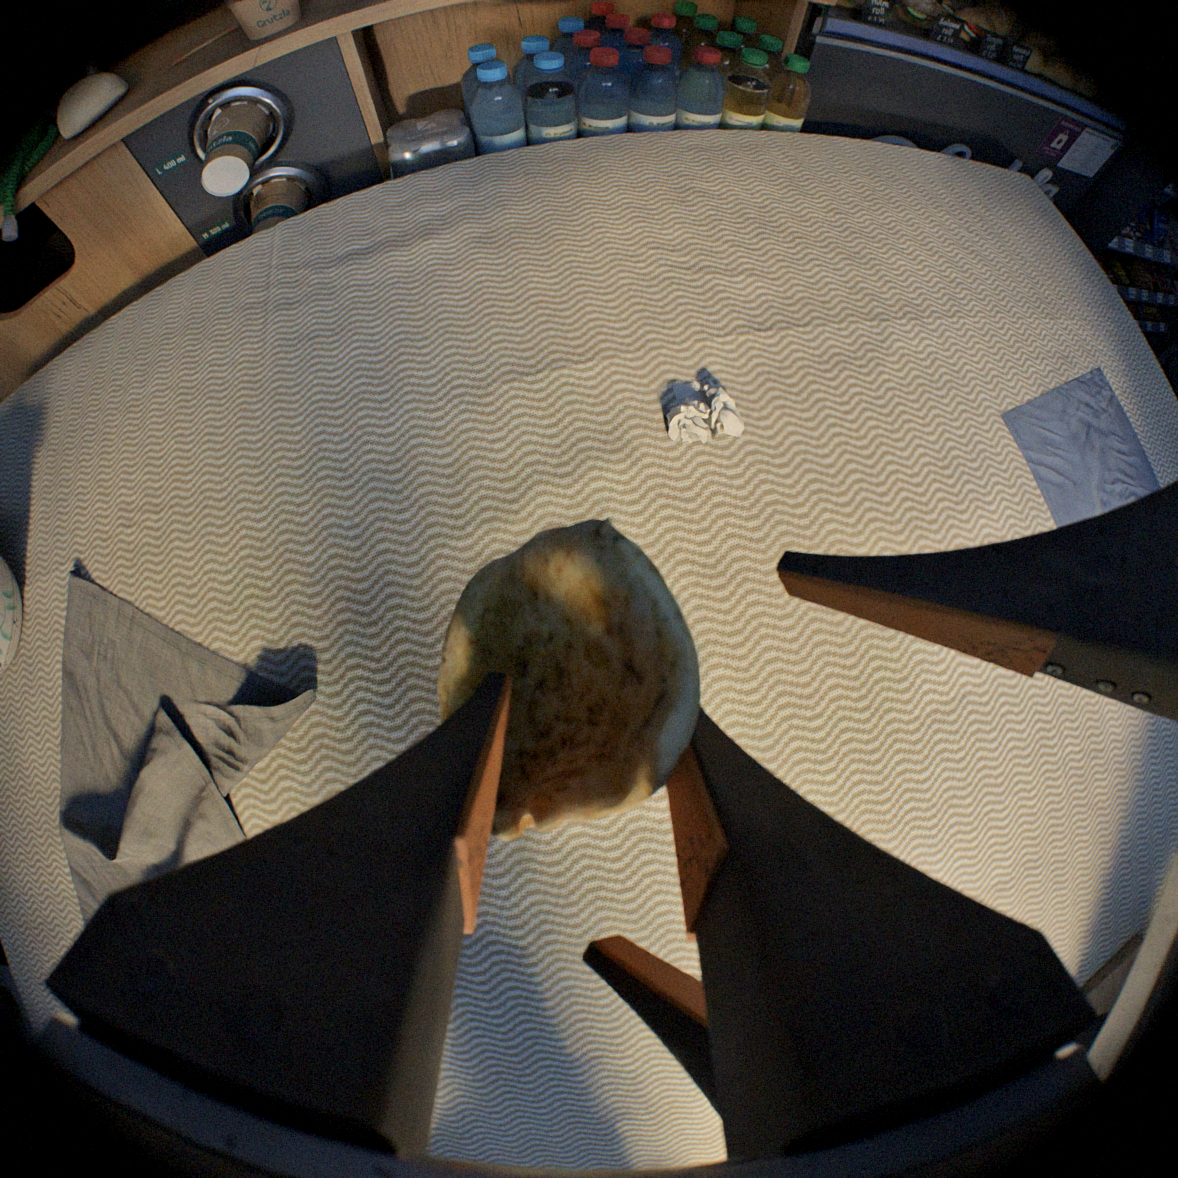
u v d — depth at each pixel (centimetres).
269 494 37.5
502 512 37.1
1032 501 37.9
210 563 36.4
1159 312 121.7
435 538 36.8
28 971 27.0
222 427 38.8
